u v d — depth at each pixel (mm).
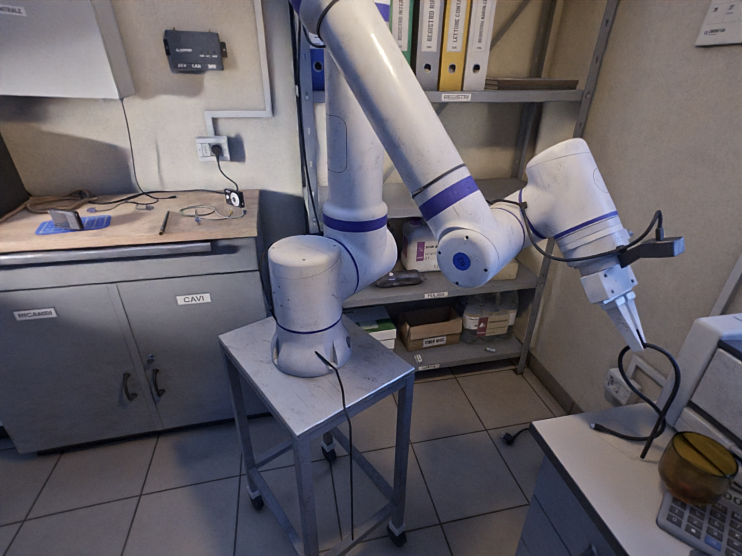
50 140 1455
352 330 1114
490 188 1739
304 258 842
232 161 1616
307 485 888
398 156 645
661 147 1269
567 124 1654
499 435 1703
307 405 871
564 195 655
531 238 664
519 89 1438
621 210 1433
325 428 854
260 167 1651
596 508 651
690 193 1195
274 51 1476
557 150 655
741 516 632
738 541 605
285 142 1628
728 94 1085
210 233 1271
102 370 1430
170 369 1490
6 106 1389
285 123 1595
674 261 1261
